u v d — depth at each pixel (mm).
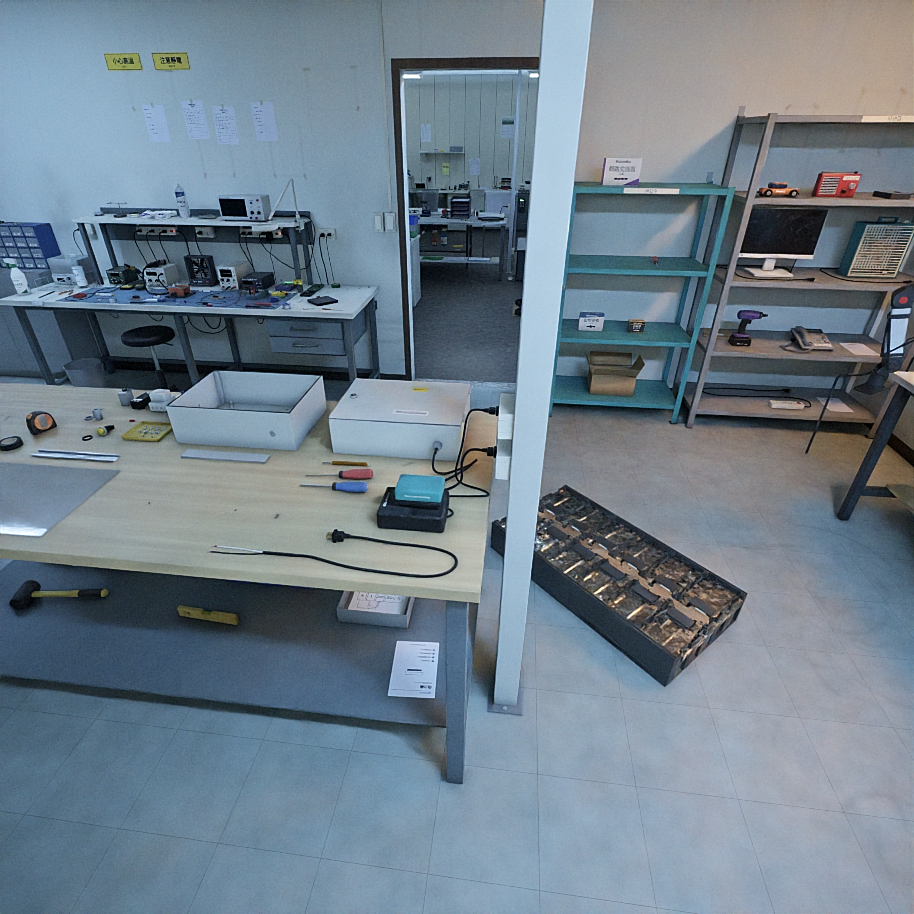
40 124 3568
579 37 880
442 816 1546
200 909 1359
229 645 1821
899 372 2375
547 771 1657
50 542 1281
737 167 3218
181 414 1638
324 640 1840
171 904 1368
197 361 4241
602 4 2904
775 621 2171
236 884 1405
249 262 3884
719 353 3323
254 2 3085
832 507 2839
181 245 3880
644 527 2691
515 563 1499
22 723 1788
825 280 3119
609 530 2455
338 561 1226
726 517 2763
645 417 3742
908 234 3033
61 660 1768
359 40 3118
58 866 1439
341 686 1687
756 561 2477
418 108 10462
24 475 1533
